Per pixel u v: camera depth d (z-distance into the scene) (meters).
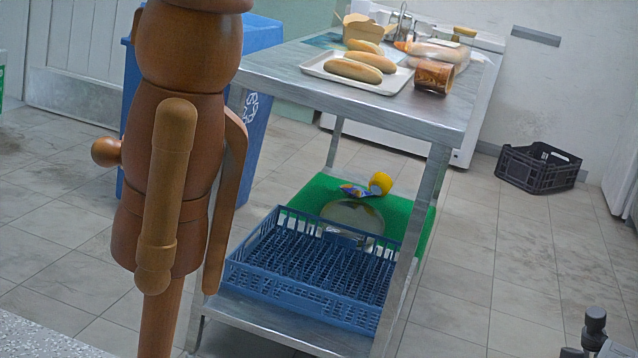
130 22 3.422
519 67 4.580
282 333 1.857
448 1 4.591
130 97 2.671
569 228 3.729
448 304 2.625
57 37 3.542
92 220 2.641
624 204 3.970
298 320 1.935
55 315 2.023
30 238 2.408
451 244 3.178
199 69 0.339
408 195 3.097
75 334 1.961
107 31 3.465
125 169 0.369
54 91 3.625
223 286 2.008
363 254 2.402
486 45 3.983
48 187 2.825
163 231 0.347
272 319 1.912
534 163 4.124
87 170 3.075
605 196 4.283
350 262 2.324
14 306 2.016
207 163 0.365
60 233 2.490
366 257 2.397
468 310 2.613
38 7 3.503
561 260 3.276
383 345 1.772
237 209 3.035
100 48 3.502
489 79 4.036
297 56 1.959
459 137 1.553
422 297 2.634
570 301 2.871
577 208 4.095
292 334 1.863
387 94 1.712
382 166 4.047
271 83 1.645
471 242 3.251
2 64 3.198
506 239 3.381
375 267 2.329
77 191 2.851
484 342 2.414
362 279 2.073
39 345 0.533
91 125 3.638
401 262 1.692
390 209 2.887
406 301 2.578
